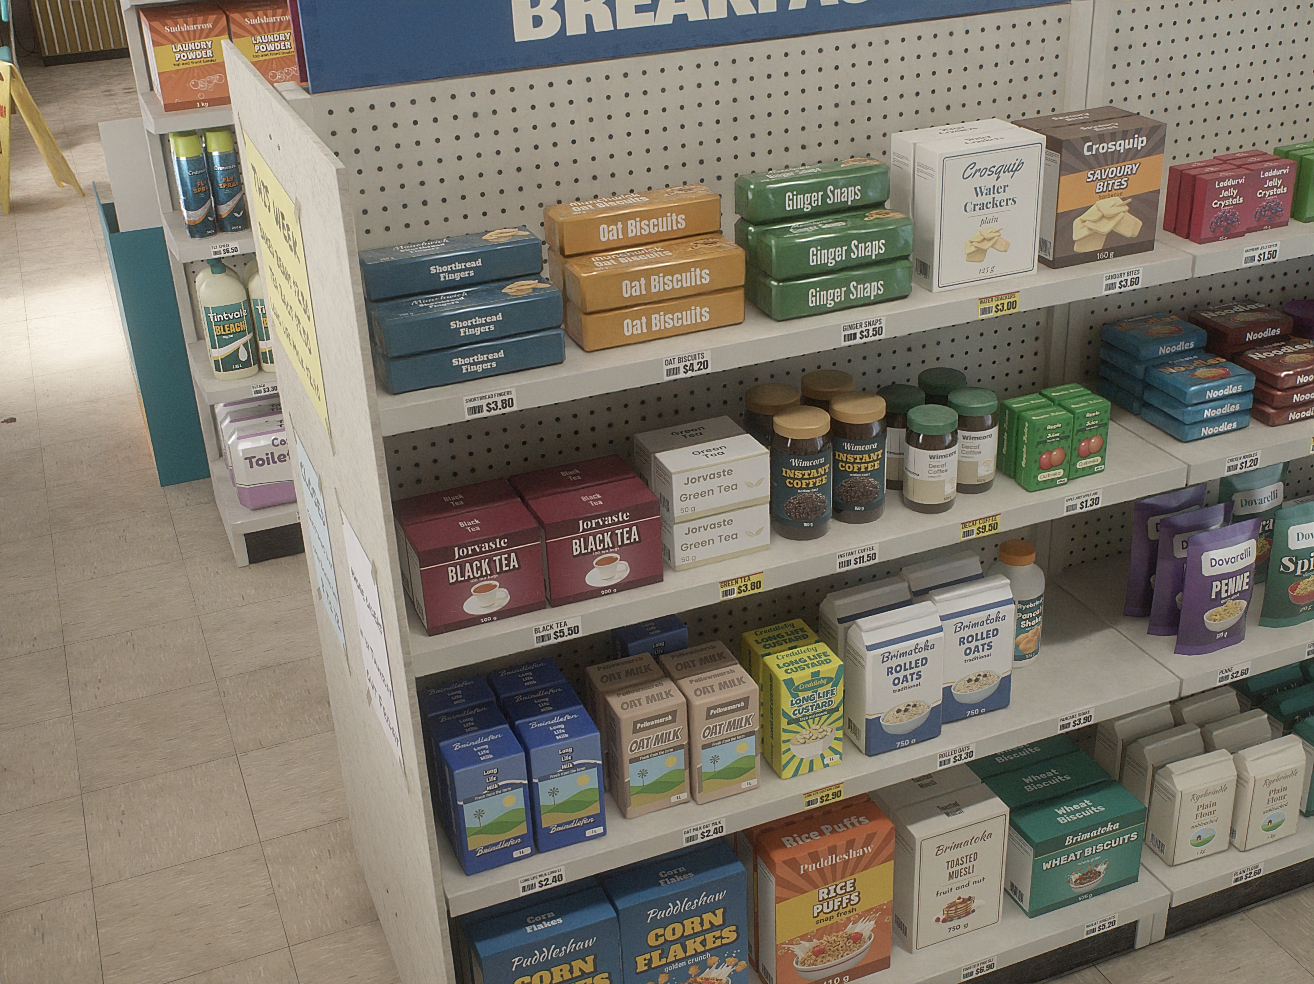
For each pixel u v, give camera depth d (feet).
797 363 7.428
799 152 6.974
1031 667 7.776
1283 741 8.233
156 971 8.508
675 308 6.206
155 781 10.054
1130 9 7.336
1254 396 7.617
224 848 9.422
